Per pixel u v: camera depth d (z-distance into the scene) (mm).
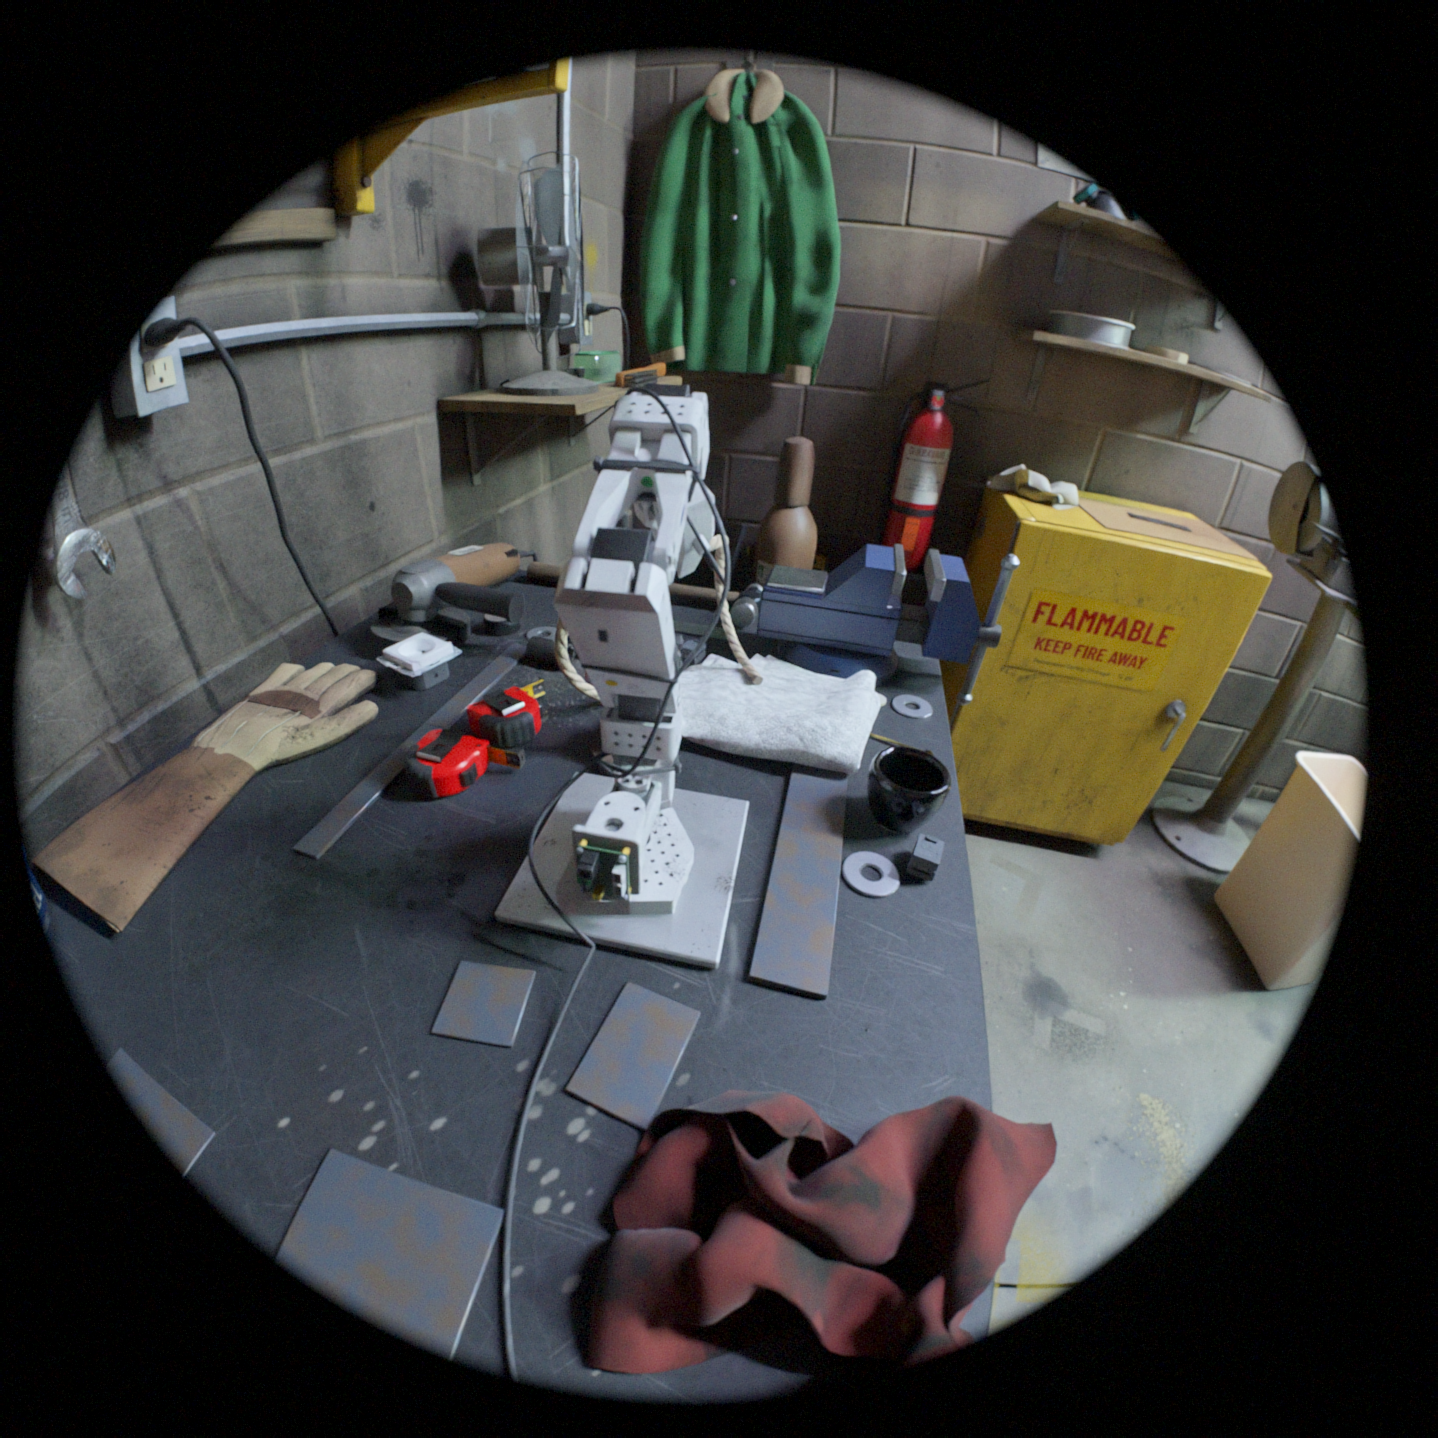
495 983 364
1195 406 1312
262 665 707
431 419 919
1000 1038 1186
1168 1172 919
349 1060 318
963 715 1477
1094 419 1413
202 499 580
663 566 293
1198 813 1669
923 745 593
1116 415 1391
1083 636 1282
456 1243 246
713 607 847
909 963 390
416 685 633
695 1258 218
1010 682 1394
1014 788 1554
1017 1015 1229
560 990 366
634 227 1446
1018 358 1390
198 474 569
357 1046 325
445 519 1011
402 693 634
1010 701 1421
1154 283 1184
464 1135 292
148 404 445
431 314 816
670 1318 214
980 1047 341
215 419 570
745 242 1337
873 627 664
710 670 664
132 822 422
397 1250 240
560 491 1403
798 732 539
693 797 502
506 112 847
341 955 374
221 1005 335
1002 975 1312
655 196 1321
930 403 1437
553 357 969
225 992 343
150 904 389
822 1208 229
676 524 304
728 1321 228
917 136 1162
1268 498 1359
